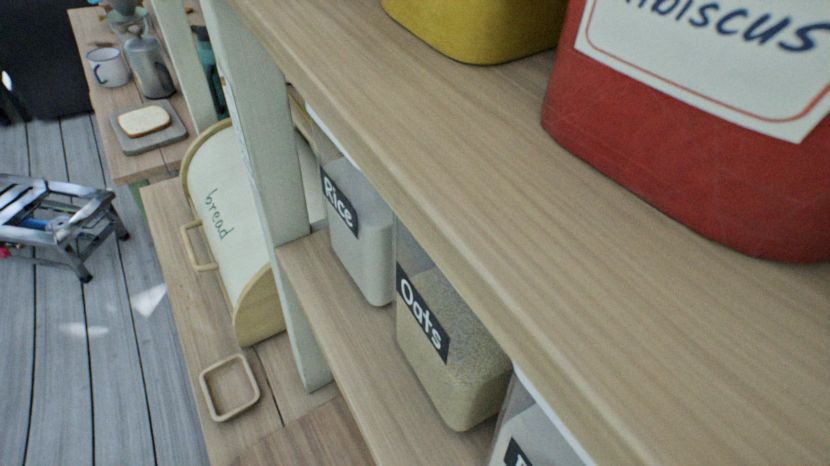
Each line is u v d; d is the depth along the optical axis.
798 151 0.111
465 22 0.195
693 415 0.101
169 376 1.737
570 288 0.122
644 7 0.123
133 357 1.792
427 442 0.382
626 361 0.108
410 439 0.384
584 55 0.143
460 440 0.383
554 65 0.161
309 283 0.493
